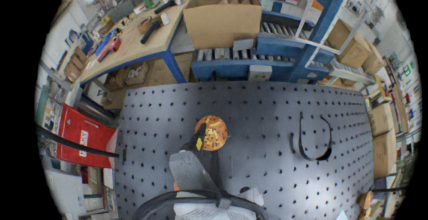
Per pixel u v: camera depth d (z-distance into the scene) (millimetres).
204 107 375
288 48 609
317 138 330
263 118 360
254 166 312
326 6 255
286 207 261
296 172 298
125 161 306
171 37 459
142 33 455
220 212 86
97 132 477
